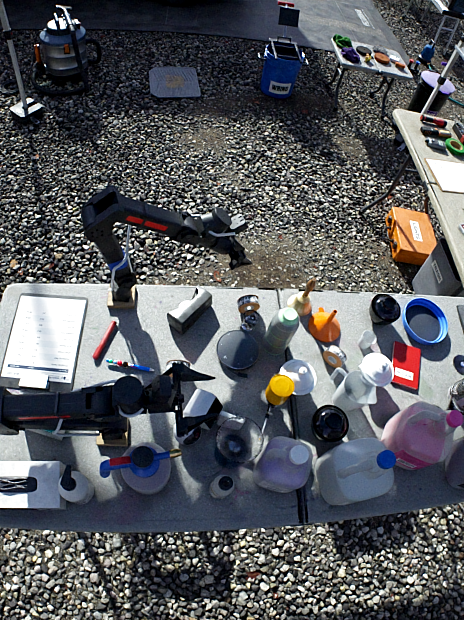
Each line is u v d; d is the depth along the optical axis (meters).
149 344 1.289
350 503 1.076
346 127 3.182
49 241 2.281
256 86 3.261
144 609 1.553
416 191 2.945
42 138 2.657
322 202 2.721
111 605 1.534
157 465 0.944
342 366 1.351
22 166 2.511
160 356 1.277
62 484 0.897
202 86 3.154
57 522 1.018
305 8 4.253
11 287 1.305
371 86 3.581
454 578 1.760
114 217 0.959
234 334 1.320
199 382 1.258
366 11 4.536
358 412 1.287
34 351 1.218
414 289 2.483
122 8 3.689
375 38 4.150
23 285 1.315
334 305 1.453
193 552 1.686
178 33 3.552
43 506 0.966
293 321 1.183
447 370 1.404
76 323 1.279
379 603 1.678
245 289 1.429
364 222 2.699
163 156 2.716
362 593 1.694
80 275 2.213
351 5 4.549
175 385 0.925
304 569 1.711
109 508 1.059
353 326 1.426
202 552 1.701
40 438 1.111
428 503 1.181
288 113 3.145
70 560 1.592
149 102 2.987
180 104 3.005
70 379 1.198
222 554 1.702
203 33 3.592
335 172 2.887
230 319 1.369
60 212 2.391
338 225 2.650
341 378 1.332
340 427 1.158
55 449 1.105
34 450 1.093
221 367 1.290
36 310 1.278
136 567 1.628
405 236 2.528
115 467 0.898
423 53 3.999
